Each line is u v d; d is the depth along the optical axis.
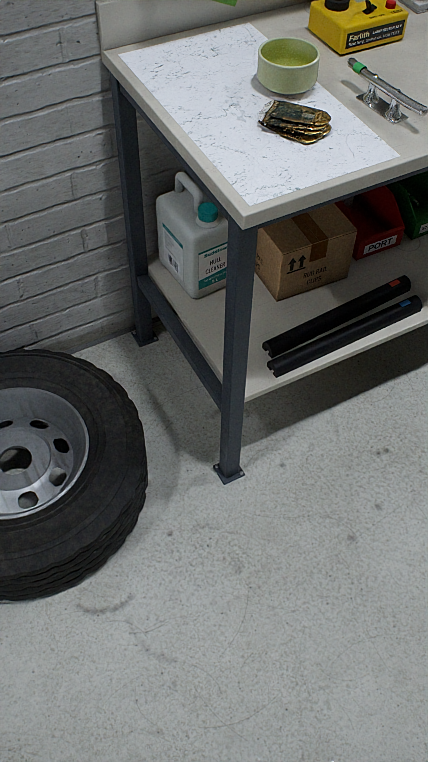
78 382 1.896
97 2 1.465
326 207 1.905
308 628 1.710
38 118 1.601
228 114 1.400
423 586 1.776
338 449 2.011
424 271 2.010
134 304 2.127
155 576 1.781
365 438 2.034
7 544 1.621
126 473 1.741
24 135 1.614
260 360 1.809
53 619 1.712
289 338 1.812
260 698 1.612
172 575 1.784
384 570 1.800
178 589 1.762
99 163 1.766
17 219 1.768
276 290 1.902
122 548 1.824
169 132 1.375
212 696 1.613
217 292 1.947
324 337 1.814
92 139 1.707
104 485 1.716
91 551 1.686
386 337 1.863
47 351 1.980
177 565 1.799
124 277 2.089
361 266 2.017
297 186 1.270
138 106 1.501
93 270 2.011
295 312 1.908
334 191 1.287
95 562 1.732
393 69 1.515
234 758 1.537
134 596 1.750
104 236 1.942
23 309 1.989
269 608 1.737
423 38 1.599
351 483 1.947
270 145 1.341
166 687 1.623
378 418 2.076
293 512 1.893
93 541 1.656
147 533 1.850
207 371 1.811
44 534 1.638
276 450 2.006
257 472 1.963
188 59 1.521
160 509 1.891
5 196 1.704
